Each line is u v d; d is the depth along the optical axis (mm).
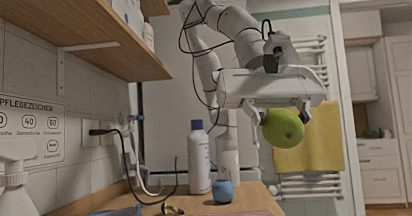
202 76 889
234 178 916
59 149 607
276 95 398
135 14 783
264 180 1684
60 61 633
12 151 335
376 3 1772
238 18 532
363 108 3707
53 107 596
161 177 1116
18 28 512
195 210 663
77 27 528
